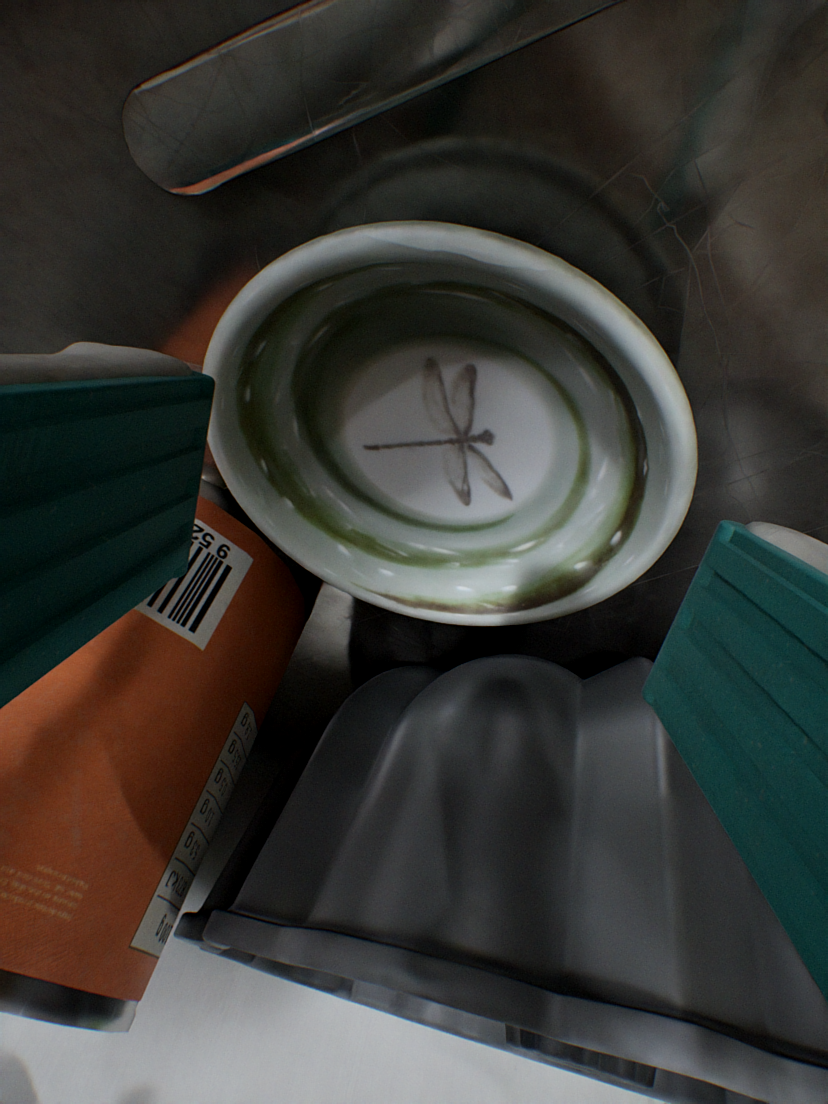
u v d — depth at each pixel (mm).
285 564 180
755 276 96
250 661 163
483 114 89
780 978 102
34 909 108
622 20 77
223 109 93
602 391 105
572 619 176
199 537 158
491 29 76
